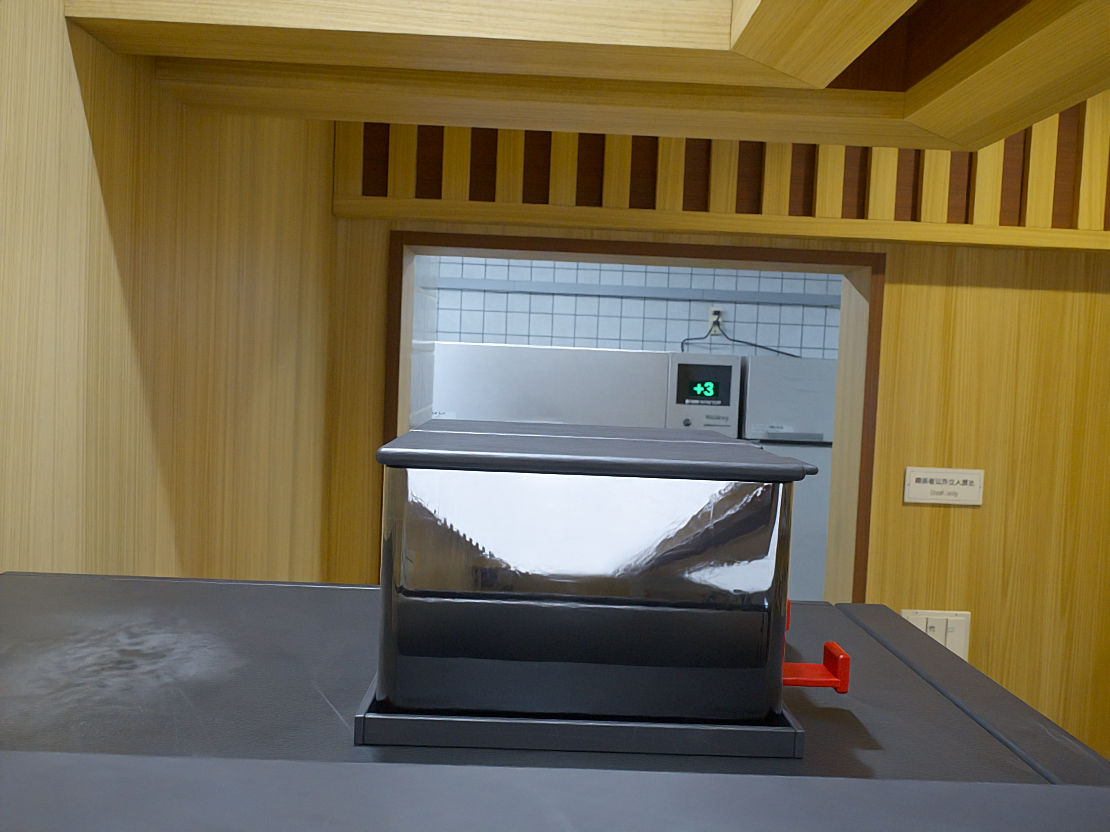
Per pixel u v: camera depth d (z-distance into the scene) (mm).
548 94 1172
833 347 4327
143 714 426
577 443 464
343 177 2170
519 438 478
